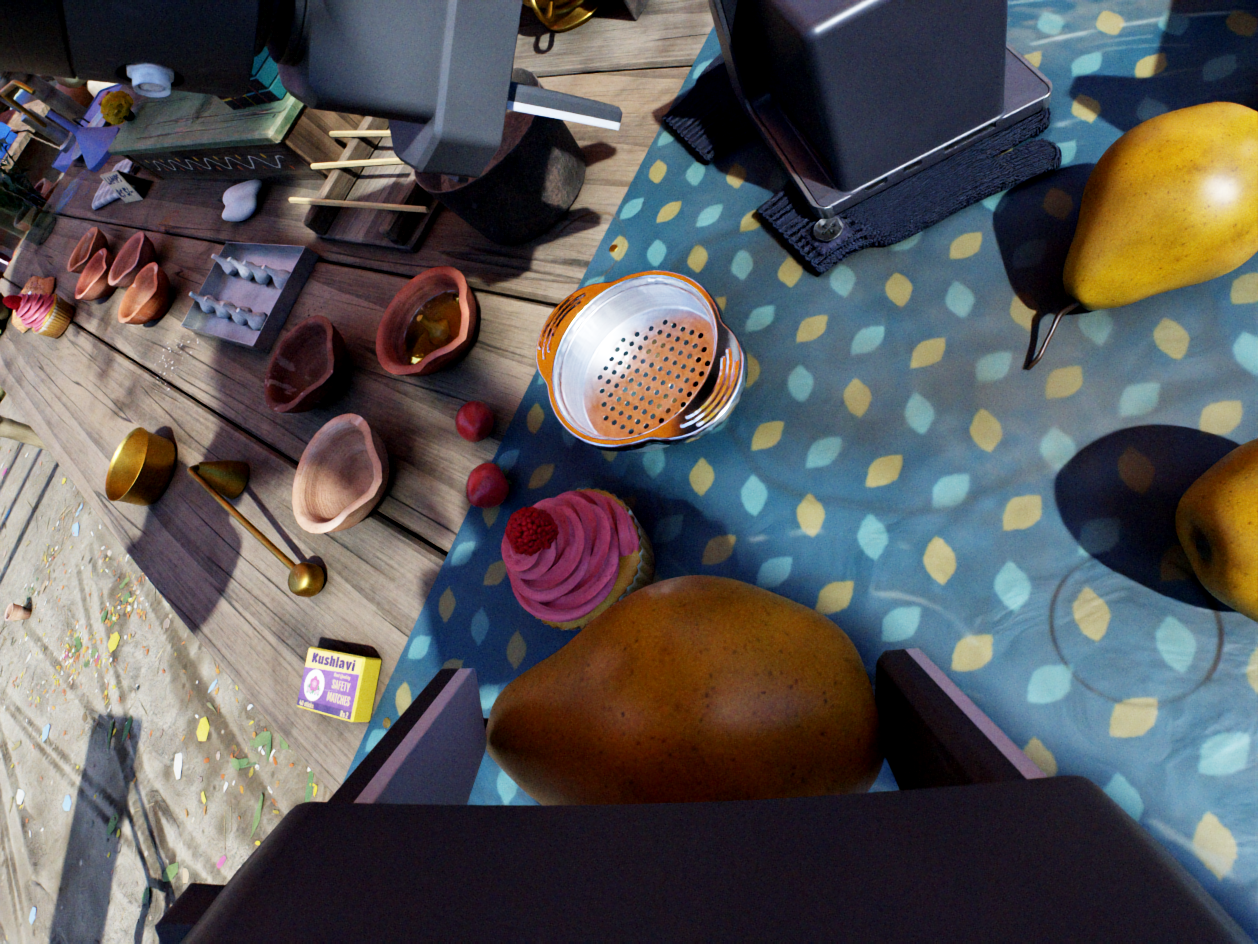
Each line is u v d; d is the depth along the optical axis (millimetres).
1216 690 188
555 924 52
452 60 186
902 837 59
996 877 53
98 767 1836
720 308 296
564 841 62
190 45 143
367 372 448
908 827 60
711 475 299
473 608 335
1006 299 263
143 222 824
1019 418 245
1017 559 229
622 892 55
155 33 136
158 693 1803
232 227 659
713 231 347
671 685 107
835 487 270
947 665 228
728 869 57
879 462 265
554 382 324
